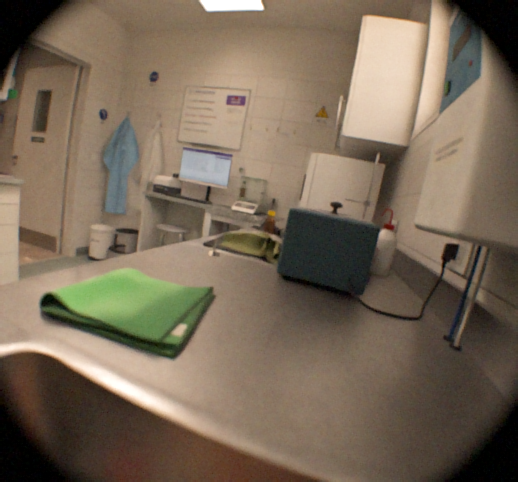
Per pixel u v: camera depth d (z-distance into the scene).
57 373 0.232
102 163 3.039
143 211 2.559
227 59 2.588
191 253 0.683
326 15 2.083
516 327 0.312
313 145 2.460
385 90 1.248
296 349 0.335
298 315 0.437
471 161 0.283
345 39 2.265
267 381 0.265
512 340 0.299
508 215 0.272
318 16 2.121
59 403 0.236
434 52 1.110
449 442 0.208
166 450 0.202
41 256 2.714
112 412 0.215
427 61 1.126
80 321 0.280
